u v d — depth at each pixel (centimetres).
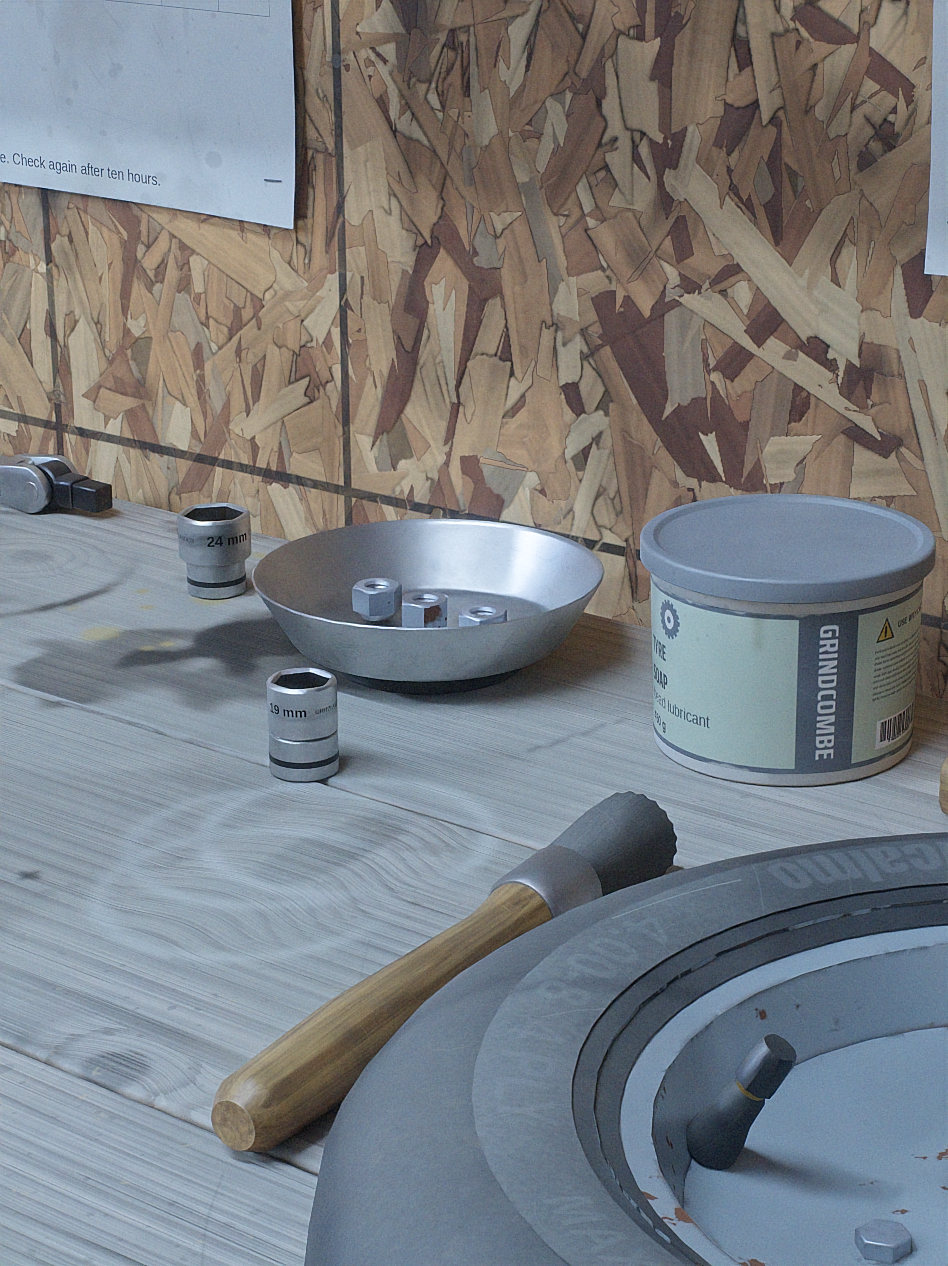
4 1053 91.6
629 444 129.8
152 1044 92.0
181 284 144.9
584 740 116.2
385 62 132.8
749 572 109.5
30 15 145.8
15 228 151.5
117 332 148.7
